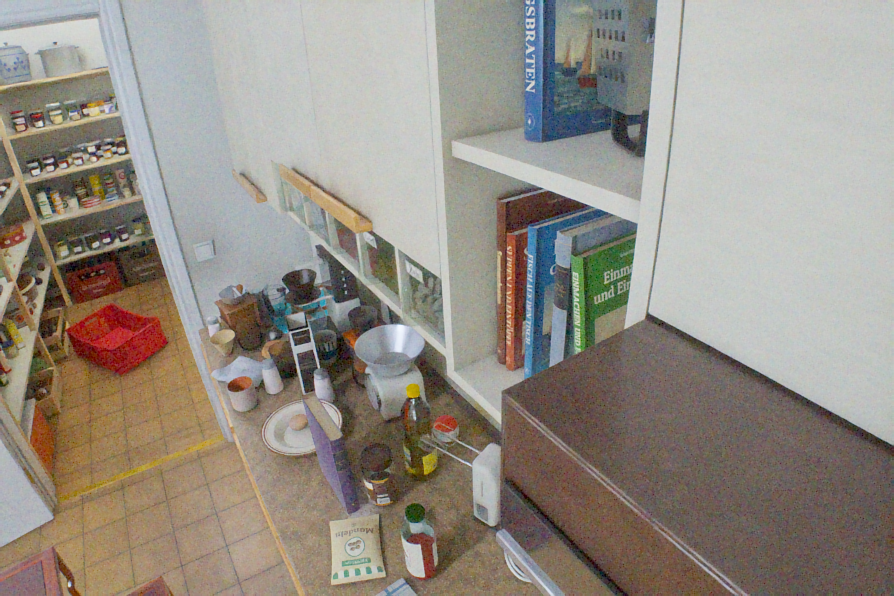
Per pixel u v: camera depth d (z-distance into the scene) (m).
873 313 0.243
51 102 3.612
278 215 2.300
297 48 0.865
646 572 0.247
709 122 0.294
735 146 0.285
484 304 0.692
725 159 0.293
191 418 2.757
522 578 1.010
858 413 0.262
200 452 2.529
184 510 2.205
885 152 0.217
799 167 0.256
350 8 0.648
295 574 1.121
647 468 0.259
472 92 0.557
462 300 0.668
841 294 0.255
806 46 0.233
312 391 1.578
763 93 0.260
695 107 0.299
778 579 0.197
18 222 3.702
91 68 3.680
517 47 0.564
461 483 1.252
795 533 0.215
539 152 0.504
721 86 0.280
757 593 0.193
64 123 3.516
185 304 2.200
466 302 0.673
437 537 1.118
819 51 0.228
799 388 0.291
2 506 1.952
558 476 0.294
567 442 0.280
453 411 1.484
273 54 0.996
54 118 3.479
